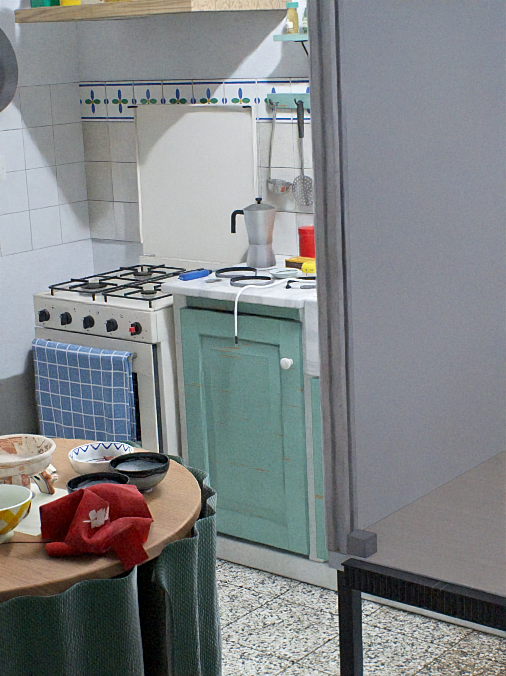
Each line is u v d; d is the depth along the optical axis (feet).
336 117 6.881
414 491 8.203
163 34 15.496
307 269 13.420
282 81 14.484
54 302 14.511
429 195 7.950
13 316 16.117
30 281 16.270
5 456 8.927
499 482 8.478
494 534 7.616
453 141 8.102
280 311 12.818
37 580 7.547
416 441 8.154
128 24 15.818
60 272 16.649
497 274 8.743
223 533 14.089
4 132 15.653
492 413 8.908
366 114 7.326
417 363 8.058
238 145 14.780
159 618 10.395
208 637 8.740
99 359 13.867
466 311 8.467
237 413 13.381
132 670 7.912
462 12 8.018
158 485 9.067
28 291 16.263
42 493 9.003
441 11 7.826
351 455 7.359
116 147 16.324
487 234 8.573
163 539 8.101
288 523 13.249
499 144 8.567
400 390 7.937
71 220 16.670
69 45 16.340
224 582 13.492
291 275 13.485
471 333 8.552
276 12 14.384
